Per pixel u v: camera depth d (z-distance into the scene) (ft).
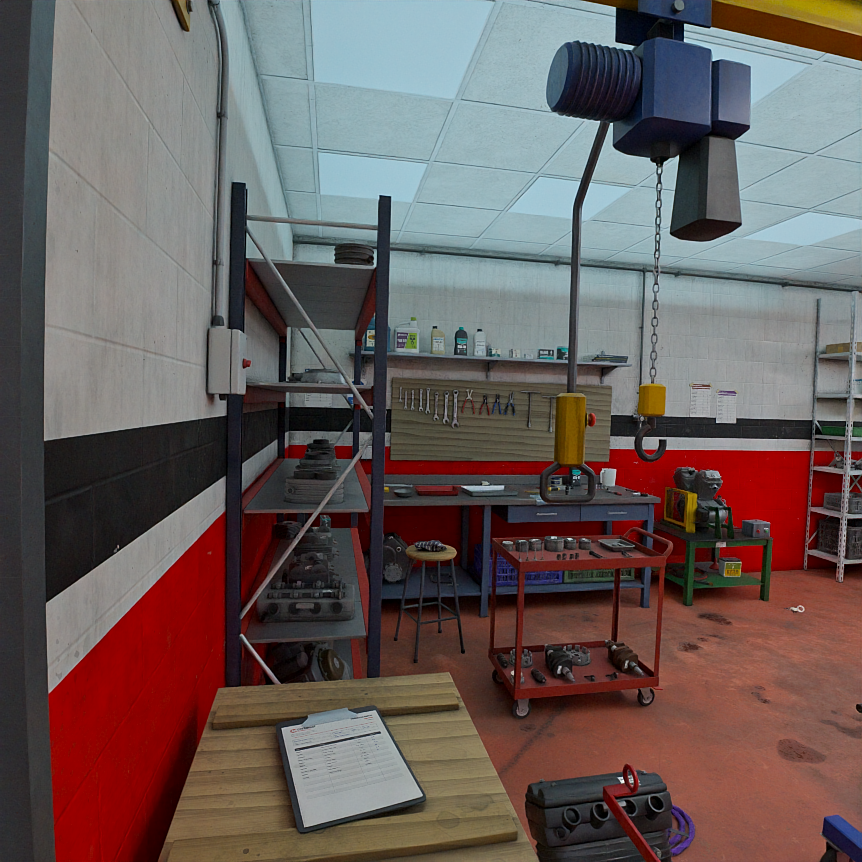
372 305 7.048
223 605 5.496
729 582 14.085
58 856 2.056
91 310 2.346
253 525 7.623
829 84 6.525
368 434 14.131
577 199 4.910
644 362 15.530
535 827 4.226
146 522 3.130
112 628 2.635
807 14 3.878
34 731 1.887
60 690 2.104
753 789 6.887
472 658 10.526
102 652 2.514
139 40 2.766
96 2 2.244
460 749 3.690
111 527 2.617
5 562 1.806
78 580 2.266
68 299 2.133
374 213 11.889
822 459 16.855
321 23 5.786
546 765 7.363
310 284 6.737
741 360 16.139
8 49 1.739
